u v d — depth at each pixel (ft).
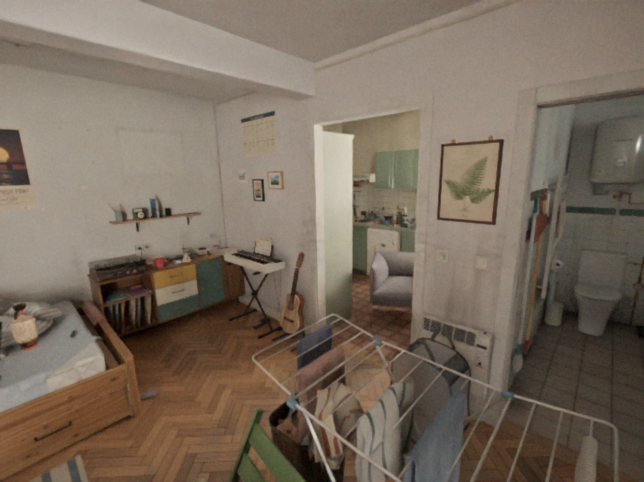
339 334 10.655
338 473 5.303
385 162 15.502
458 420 3.340
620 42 4.479
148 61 5.844
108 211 10.300
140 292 10.313
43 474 5.772
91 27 4.929
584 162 11.095
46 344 7.020
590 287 10.510
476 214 6.192
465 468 5.755
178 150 11.692
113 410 6.803
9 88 8.296
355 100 7.790
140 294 10.164
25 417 5.711
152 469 5.846
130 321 10.417
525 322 8.411
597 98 4.933
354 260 16.915
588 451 2.554
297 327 9.743
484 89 5.775
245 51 6.931
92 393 6.454
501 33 5.451
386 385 8.048
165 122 11.234
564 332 10.497
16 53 7.520
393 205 16.785
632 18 4.362
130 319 10.412
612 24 4.505
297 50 7.642
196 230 12.609
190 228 12.415
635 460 5.839
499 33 5.471
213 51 6.405
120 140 10.292
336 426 3.819
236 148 11.906
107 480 5.649
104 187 10.134
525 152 5.450
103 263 10.385
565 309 12.184
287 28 6.488
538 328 10.794
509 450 6.110
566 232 11.763
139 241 11.107
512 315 6.104
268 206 11.086
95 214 10.048
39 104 8.760
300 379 3.864
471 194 6.195
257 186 11.237
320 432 3.489
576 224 11.517
